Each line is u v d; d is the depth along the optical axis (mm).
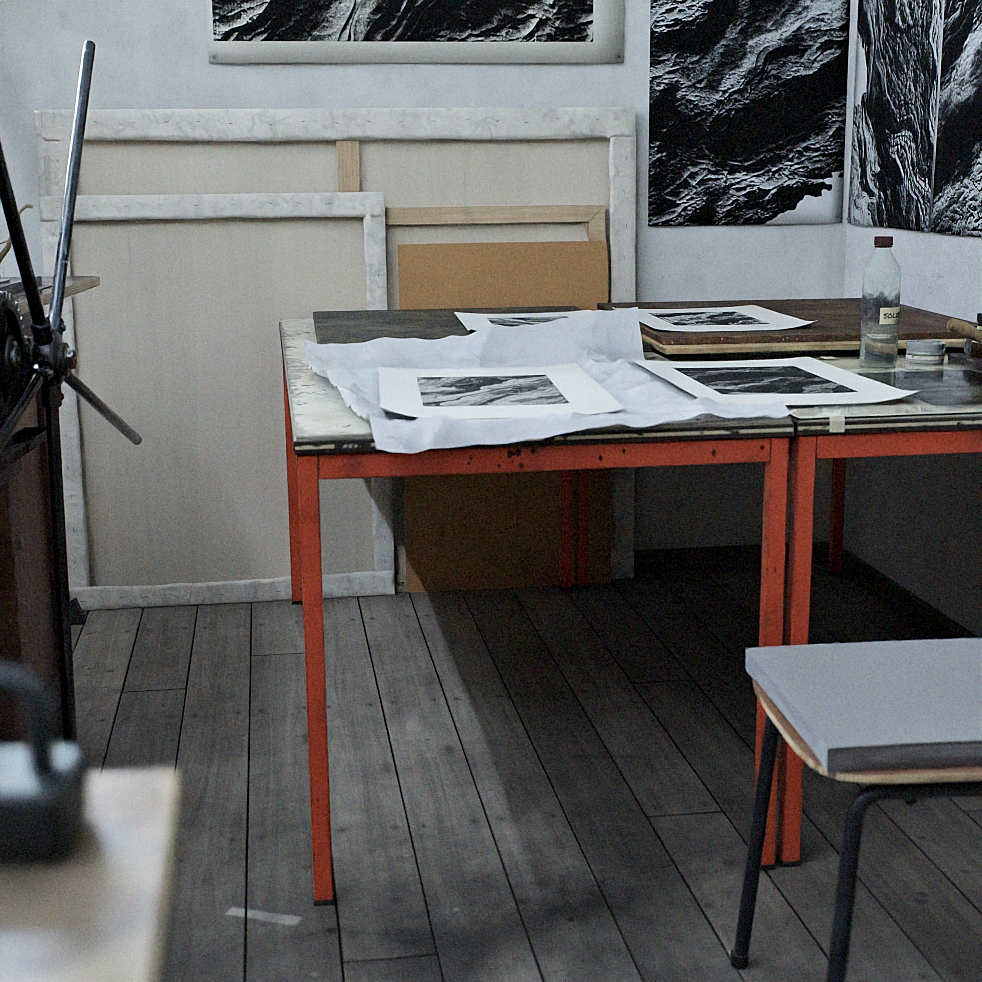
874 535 4034
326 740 2304
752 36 3984
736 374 2760
